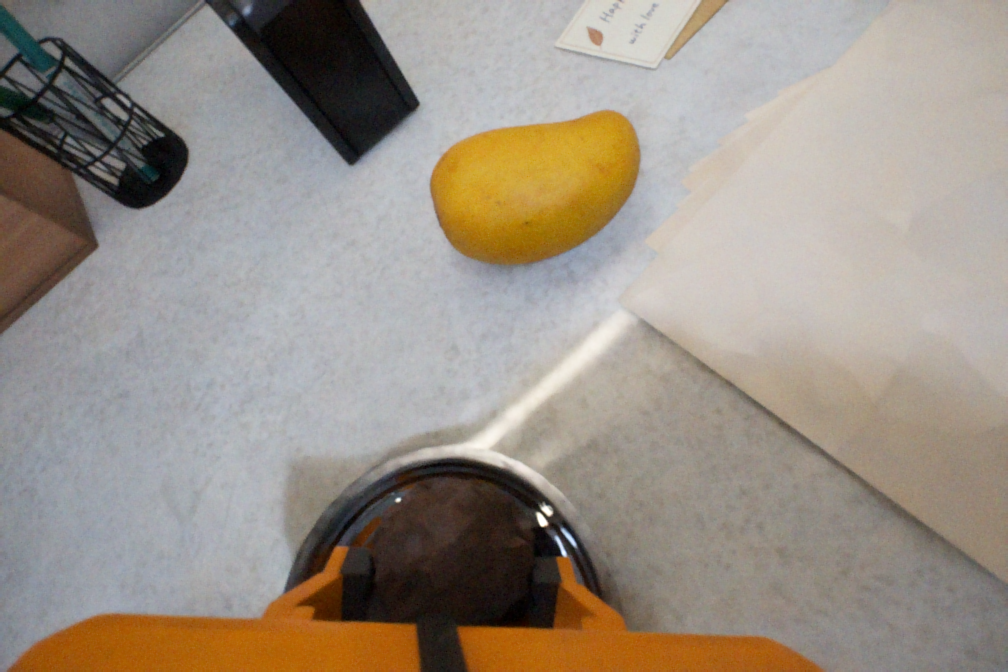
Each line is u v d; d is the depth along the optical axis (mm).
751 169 264
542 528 222
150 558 301
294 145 395
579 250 284
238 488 299
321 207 361
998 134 230
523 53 351
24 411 384
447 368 284
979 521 186
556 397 258
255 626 134
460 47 374
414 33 396
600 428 246
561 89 329
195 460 317
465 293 297
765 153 264
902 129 245
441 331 293
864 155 247
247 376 327
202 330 355
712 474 223
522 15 365
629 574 220
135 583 299
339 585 170
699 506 221
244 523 290
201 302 365
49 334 408
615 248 277
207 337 351
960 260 218
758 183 260
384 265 324
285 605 153
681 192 276
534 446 253
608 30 331
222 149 422
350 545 243
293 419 304
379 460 277
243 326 344
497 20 372
